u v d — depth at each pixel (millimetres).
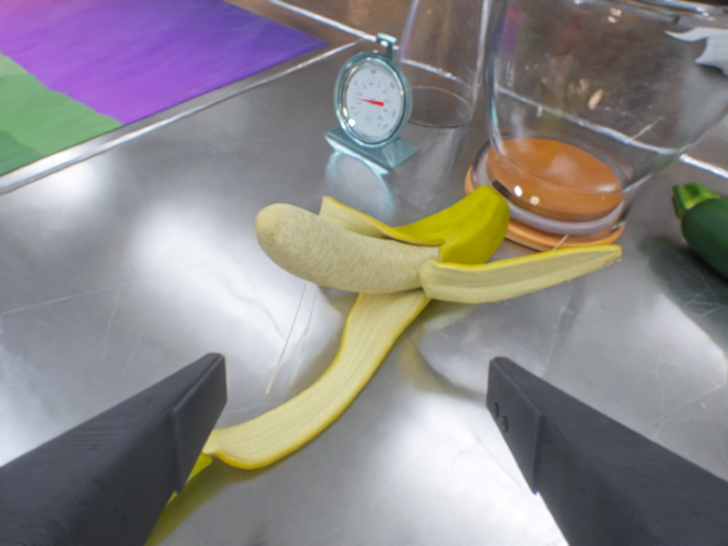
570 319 233
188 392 93
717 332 236
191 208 265
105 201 262
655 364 219
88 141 300
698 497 60
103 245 239
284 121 338
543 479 85
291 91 370
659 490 61
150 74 367
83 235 243
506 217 227
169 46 404
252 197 276
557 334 226
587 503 70
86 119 315
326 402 187
